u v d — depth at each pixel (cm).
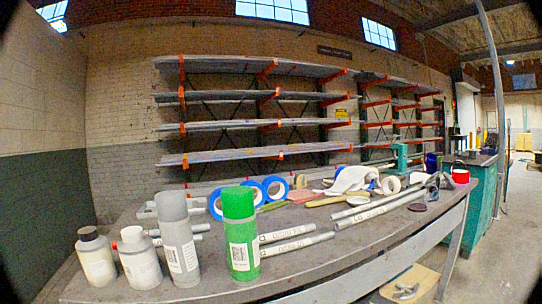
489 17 346.2
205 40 297.6
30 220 99.6
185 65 239.8
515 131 631.8
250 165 327.4
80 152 221.4
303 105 367.0
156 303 30.6
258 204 85.1
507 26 338.8
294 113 361.2
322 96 312.1
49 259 112.6
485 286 85.0
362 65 417.3
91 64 231.3
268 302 44.1
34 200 111.3
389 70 453.2
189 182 279.5
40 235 109.4
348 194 87.5
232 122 279.3
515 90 597.5
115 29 240.0
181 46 284.7
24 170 101.5
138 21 240.9
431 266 135.5
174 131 268.0
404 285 98.7
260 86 317.4
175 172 294.7
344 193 96.8
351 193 87.5
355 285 54.8
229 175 325.7
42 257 102.8
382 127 434.1
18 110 92.5
